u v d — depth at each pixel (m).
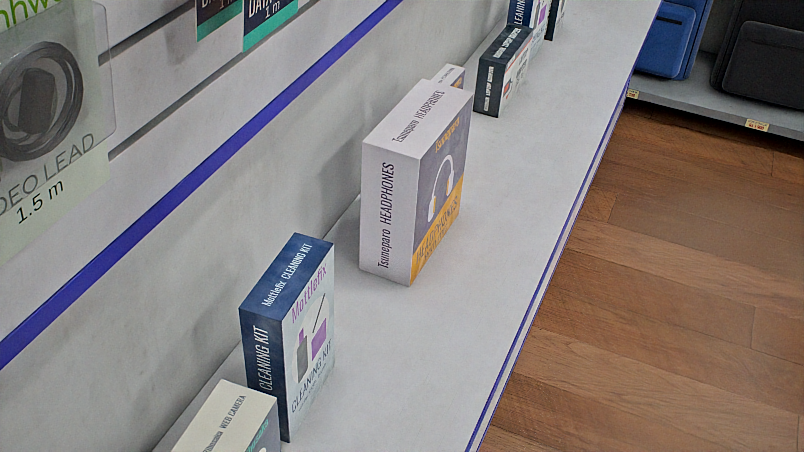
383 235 0.996
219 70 0.707
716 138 2.300
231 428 0.706
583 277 1.803
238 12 0.620
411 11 1.163
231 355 0.926
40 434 0.641
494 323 0.989
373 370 0.920
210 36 0.665
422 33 1.238
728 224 1.987
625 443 1.456
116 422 0.744
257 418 0.716
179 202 0.693
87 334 0.662
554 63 1.537
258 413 0.720
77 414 0.681
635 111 2.393
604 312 1.719
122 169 0.608
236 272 0.886
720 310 1.743
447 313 0.998
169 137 0.653
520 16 1.445
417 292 1.025
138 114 0.606
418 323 0.982
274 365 0.760
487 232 1.127
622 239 1.916
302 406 0.845
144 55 0.592
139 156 0.623
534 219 1.155
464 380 0.916
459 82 1.144
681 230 1.956
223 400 0.729
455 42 1.423
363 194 0.970
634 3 1.787
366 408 0.878
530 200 1.190
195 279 0.805
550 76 1.495
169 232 0.734
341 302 1.003
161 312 0.762
